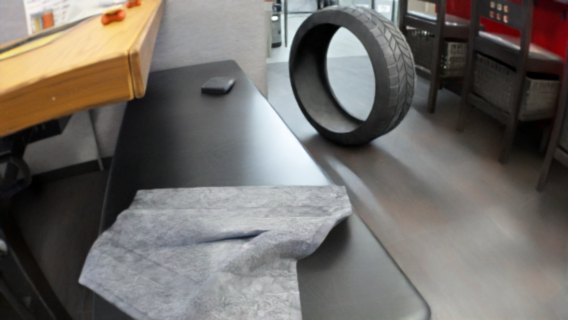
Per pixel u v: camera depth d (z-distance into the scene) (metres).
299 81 1.710
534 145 1.647
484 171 1.419
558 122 1.103
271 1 2.717
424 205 1.227
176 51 1.319
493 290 0.877
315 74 1.762
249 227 0.449
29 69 0.260
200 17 1.284
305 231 0.404
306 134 1.703
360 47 3.389
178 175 0.597
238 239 0.457
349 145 1.608
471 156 1.530
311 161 0.641
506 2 1.191
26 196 1.252
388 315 0.362
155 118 0.816
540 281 0.875
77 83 0.234
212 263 0.420
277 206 0.518
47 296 0.512
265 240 0.396
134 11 0.639
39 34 0.829
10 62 0.355
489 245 1.036
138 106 0.898
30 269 0.472
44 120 0.235
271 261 0.407
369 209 1.213
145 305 0.359
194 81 1.054
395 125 1.448
